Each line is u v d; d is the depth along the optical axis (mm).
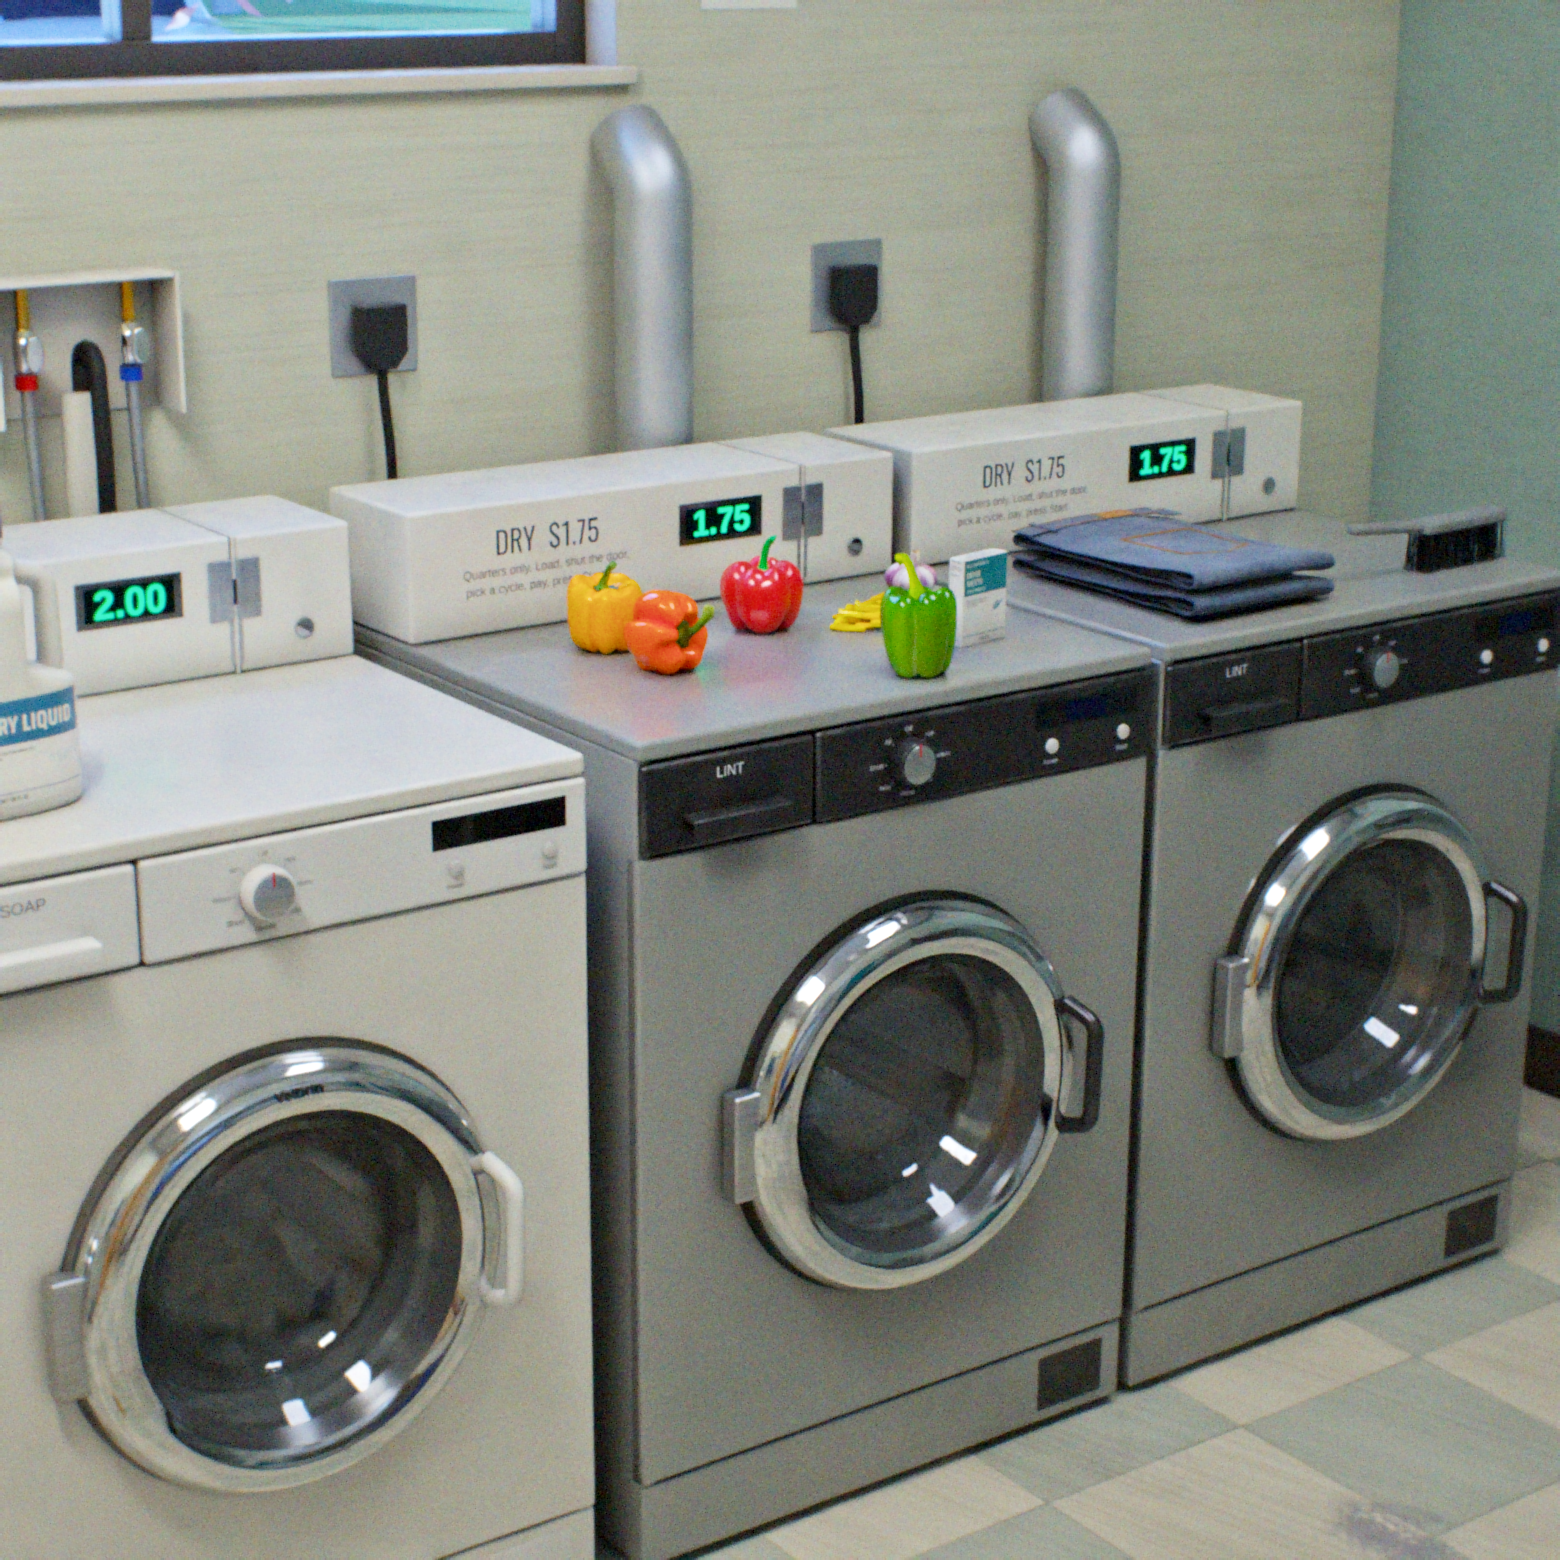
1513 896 3640
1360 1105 3615
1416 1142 3764
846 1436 3287
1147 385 4254
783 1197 3079
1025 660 3208
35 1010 2567
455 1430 2955
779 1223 3093
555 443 3683
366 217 3452
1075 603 3472
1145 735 3289
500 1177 2822
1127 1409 3532
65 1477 2699
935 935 3112
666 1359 3099
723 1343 3141
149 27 3317
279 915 2661
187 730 2914
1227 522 3937
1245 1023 3462
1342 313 4456
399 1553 2951
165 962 2635
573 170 3602
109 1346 2640
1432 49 4335
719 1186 3084
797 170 3799
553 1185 2953
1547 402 4270
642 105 3600
